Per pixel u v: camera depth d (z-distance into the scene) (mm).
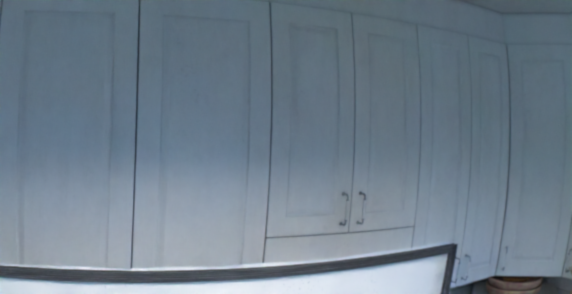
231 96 1312
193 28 1315
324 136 1317
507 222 1320
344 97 1323
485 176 1334
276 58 1319
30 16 1305
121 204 1296
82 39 1305
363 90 1325
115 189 1297
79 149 1297
